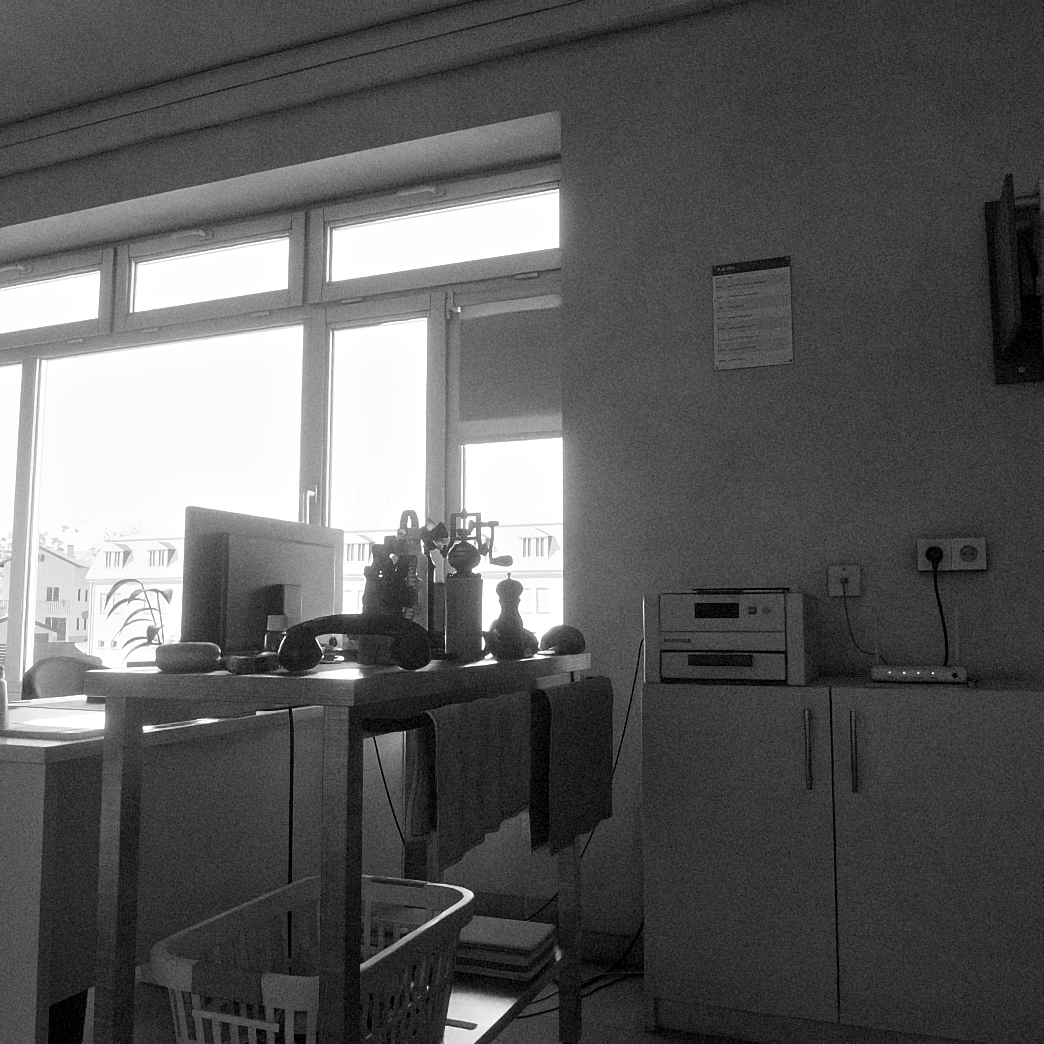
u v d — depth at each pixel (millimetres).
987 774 1911
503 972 1861
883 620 2387
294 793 2022
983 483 2333
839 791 2011
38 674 2974
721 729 2113
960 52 2449
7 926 1410
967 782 1923
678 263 2674
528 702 1604
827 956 1987
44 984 1391
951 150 2434
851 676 2366
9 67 3265
